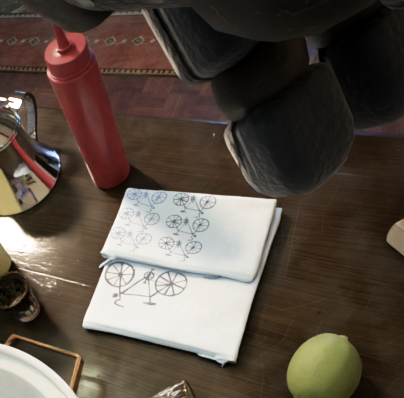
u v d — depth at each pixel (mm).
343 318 437
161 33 68
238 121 71
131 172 580
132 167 582
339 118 67
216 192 531
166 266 500
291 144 67
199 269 485
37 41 1993
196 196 515
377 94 69
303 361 379
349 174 491
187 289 488
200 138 567
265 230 476
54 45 441
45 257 570
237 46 60
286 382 431
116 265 525
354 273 450
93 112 475
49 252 571
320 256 467
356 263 453
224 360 447
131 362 484
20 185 587
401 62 67
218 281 481
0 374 420
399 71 67
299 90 65
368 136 501
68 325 524
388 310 428
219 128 564
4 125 541
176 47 67
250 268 463
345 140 69
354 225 468
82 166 608
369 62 67
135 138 599
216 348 449
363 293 440
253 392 436
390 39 65
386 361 412
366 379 412
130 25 1852
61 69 432
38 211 601
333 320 439
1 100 561
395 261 443
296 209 494
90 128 491
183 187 548
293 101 65
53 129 650
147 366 477
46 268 563
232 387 444
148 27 1816
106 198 576
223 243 488
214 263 480
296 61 63
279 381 433
